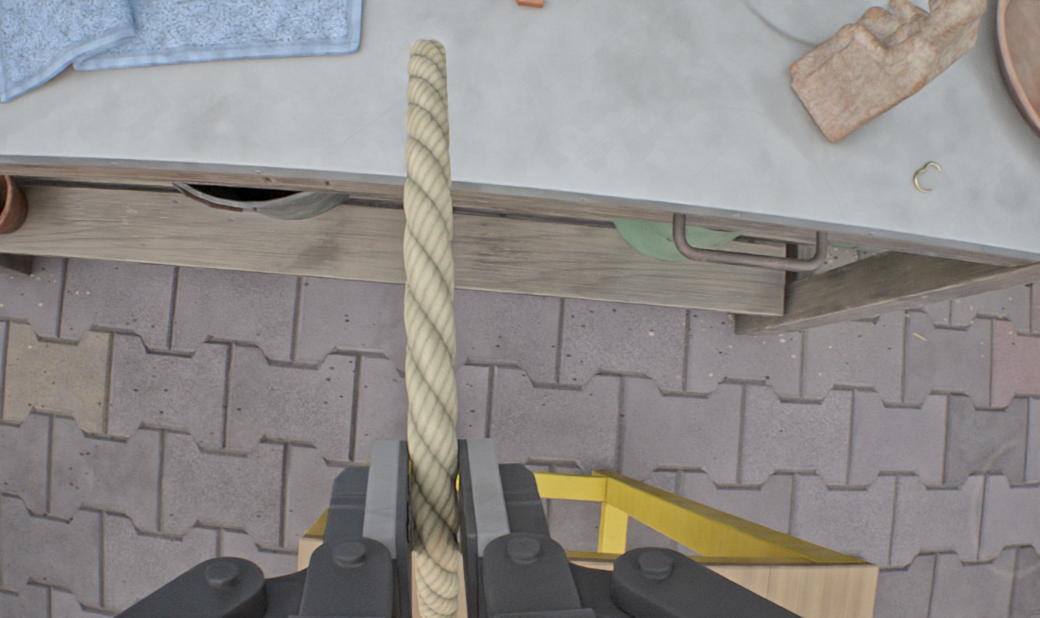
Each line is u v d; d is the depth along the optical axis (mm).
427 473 154
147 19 422
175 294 1269
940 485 1391
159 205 1058
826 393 1374
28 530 1191
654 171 451
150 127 421
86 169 536
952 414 1399
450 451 155
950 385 1405
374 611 109
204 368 1258
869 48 377
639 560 120
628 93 454
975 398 1410
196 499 1236
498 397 1309
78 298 1242
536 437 1309
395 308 1303
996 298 1436
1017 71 485
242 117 428
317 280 1293
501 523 134
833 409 1372
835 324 1387
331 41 433
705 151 456
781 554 582
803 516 1349
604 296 1117
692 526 790
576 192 446
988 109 484
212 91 427
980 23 491
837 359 1382
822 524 1351
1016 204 480
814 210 461
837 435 1368
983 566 1382
